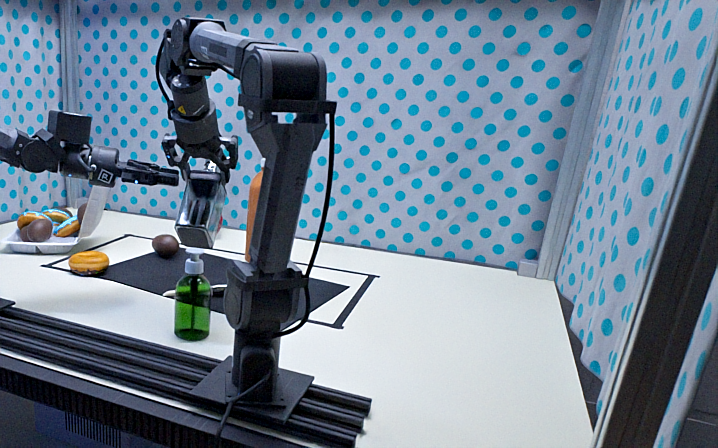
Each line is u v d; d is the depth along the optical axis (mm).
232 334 1048
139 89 1839
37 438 1567
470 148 1465
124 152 1926
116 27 1813
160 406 813
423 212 1550
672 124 798
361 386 880
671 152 792
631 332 554
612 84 1215
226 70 872
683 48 789
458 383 898
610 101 1193
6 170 1771
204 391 798
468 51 1401
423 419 797
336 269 1443
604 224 1032
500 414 815
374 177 1591
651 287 517
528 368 955
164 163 1883
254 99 651
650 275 524
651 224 823
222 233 1756
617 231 962
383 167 1570
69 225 1535
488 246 1514
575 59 1312
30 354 934
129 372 863
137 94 1847
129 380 856
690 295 505
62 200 2047
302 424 738
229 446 747
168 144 1042
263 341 765
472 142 1460
